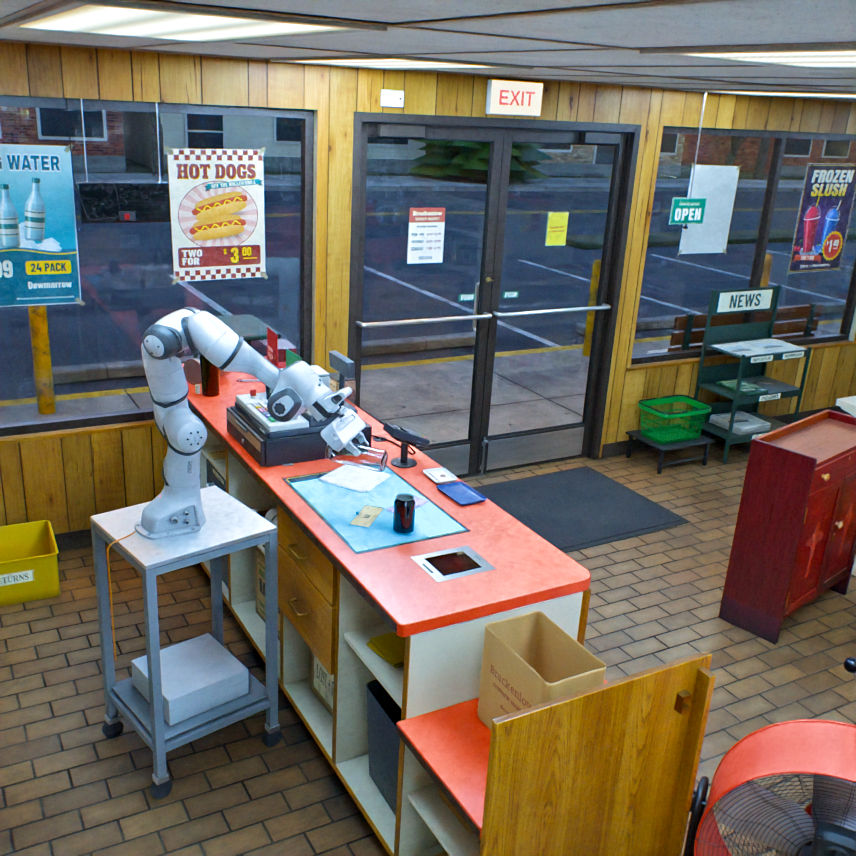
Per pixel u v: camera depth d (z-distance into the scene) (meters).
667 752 2.346
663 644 4.025
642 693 2.213
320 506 3.016
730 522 5.269
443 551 2.765
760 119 5.826
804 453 3.919
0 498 4.306
